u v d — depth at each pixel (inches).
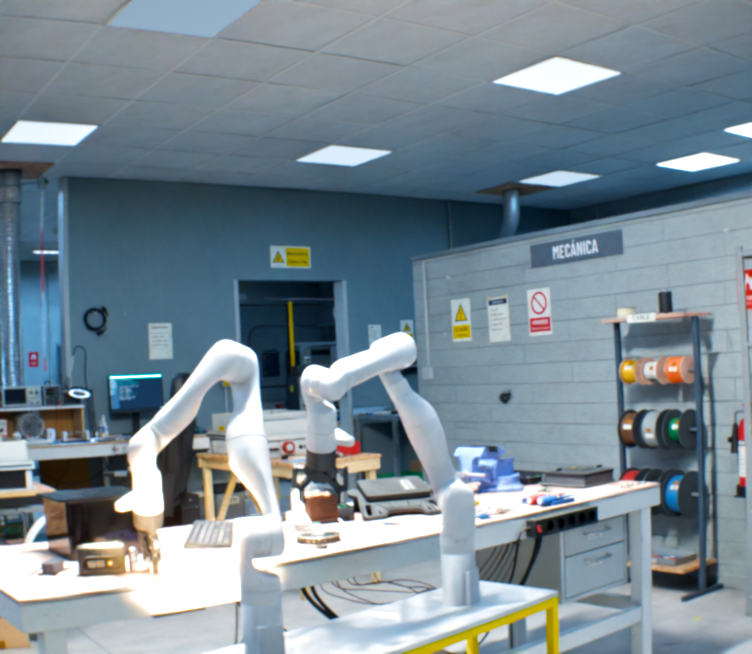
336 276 358.24
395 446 336.81
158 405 306.68
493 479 142.97
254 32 183.38
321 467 91.11
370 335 364.81
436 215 387.43
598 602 144.04
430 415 98.86
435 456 99.58
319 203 356.16
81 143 260.25
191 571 93.50
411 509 125.28
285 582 97.95
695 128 278.39
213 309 328.59
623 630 171.22
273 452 227.44
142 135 257.39
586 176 350.56
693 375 196.25
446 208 390.67
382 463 364.07
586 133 282.91
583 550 132.54
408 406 98.91
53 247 461.61
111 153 275.70
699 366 193.03
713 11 177.73
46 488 173.84
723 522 195.78
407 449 371.17
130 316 310.93
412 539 109.19
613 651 158.74
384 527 116.89
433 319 279.03
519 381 249.31
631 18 182.75
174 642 177.23
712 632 163.02
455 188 366.75
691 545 202.81
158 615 88.61
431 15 179.33
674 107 253.49
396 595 212.76
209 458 243.95
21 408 276.02
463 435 268.31
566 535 130.37
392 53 201.67
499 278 255.38
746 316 173.60
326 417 89.54
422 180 347.72
